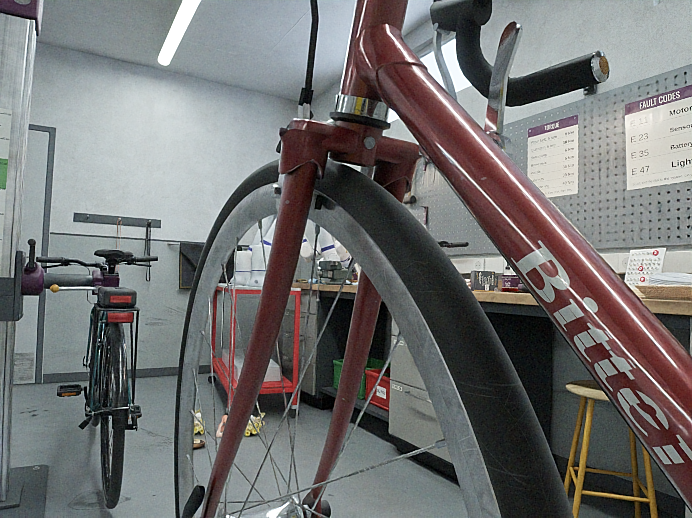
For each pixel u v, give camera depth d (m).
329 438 0.412
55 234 3.858
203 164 4.510
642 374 0.139
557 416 2.344
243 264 3.969
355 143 0.299
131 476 2.109
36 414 2.954
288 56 4.012
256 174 0.442
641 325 0.146
